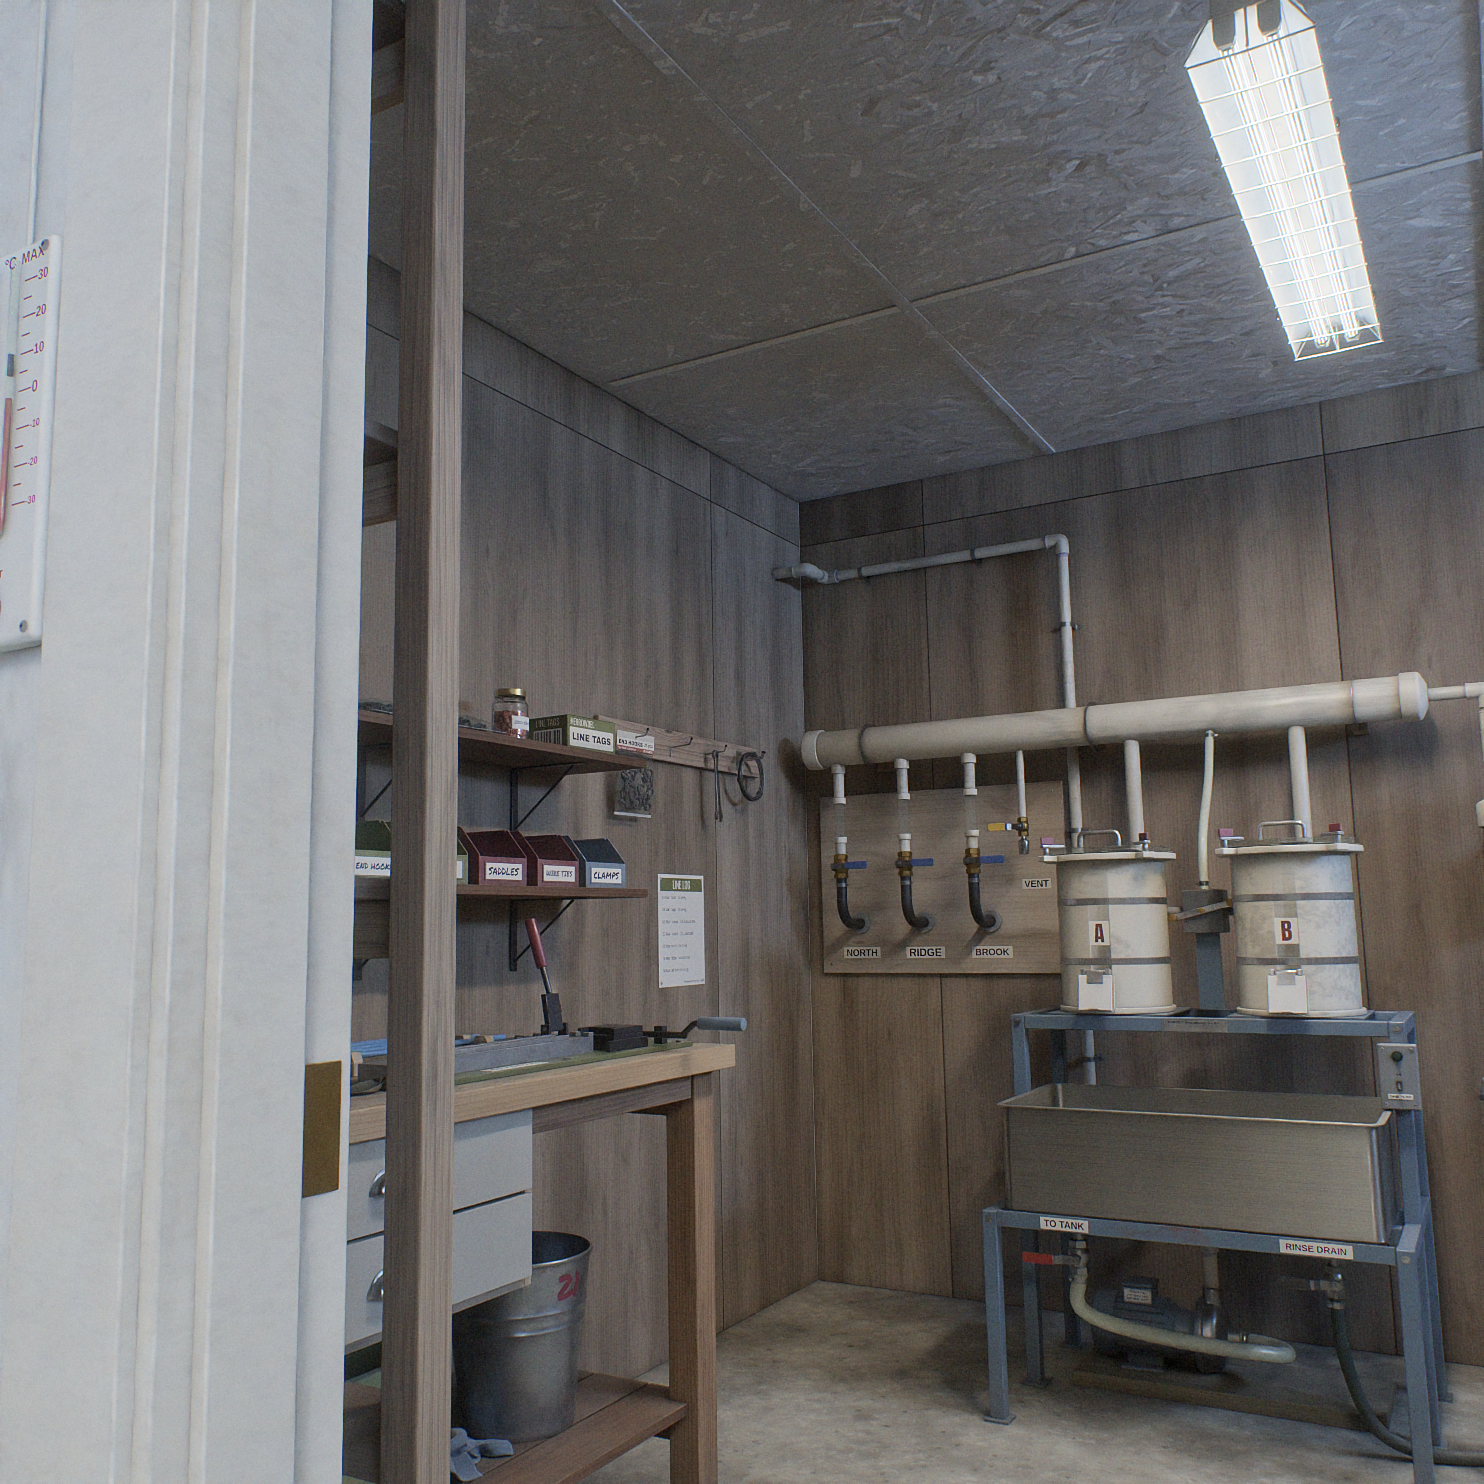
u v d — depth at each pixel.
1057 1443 2.906
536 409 3.352
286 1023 0.695
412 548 1.272
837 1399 3.199
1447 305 3.209
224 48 0.728
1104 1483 2.696
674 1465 2.571
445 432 1.295
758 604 4.303
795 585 4.549
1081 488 4.119
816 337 3.323
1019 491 4.220
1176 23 2.179
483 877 2.662
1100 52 2.249
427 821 1.228
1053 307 3.183
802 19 2.154
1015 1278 3.956
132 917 0.651
